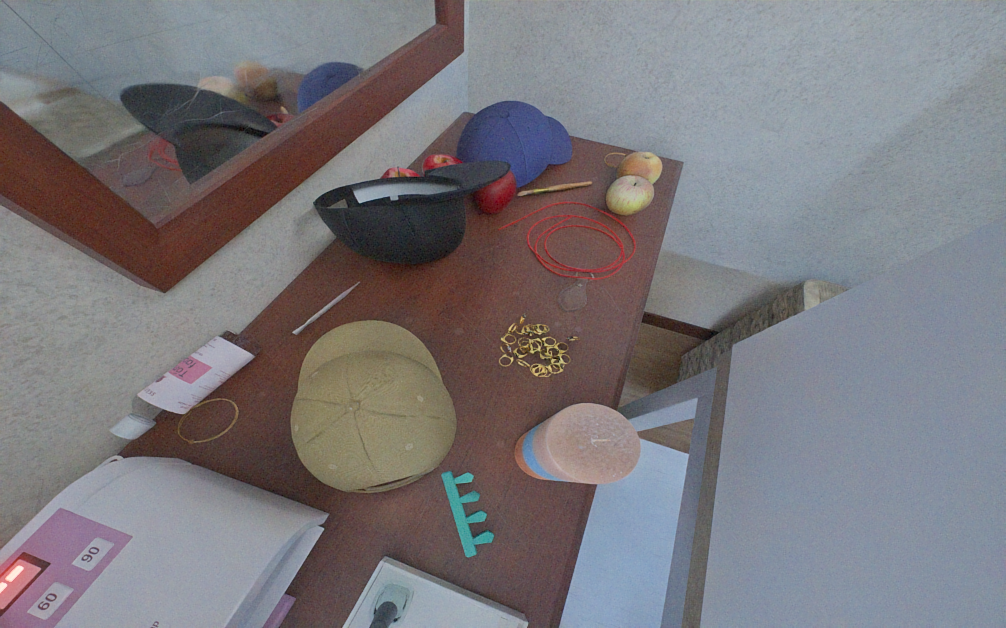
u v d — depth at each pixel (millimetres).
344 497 373
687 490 398
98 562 261
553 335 496
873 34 523
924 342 219
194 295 393
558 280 550
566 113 767
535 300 527
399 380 349
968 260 217
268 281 486
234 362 412
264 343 461
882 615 177
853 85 582
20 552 261
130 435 365
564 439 253
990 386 179
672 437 1178
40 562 258
